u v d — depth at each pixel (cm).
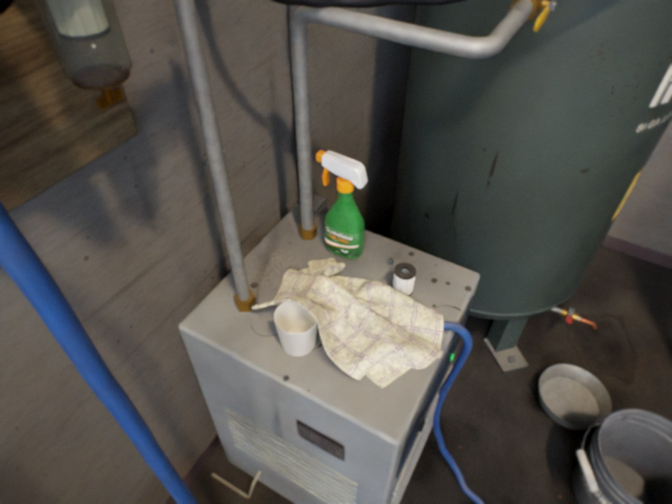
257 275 96.2
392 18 137.6
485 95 96.4
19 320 66.0
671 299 176.1
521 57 88.4
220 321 88.2
